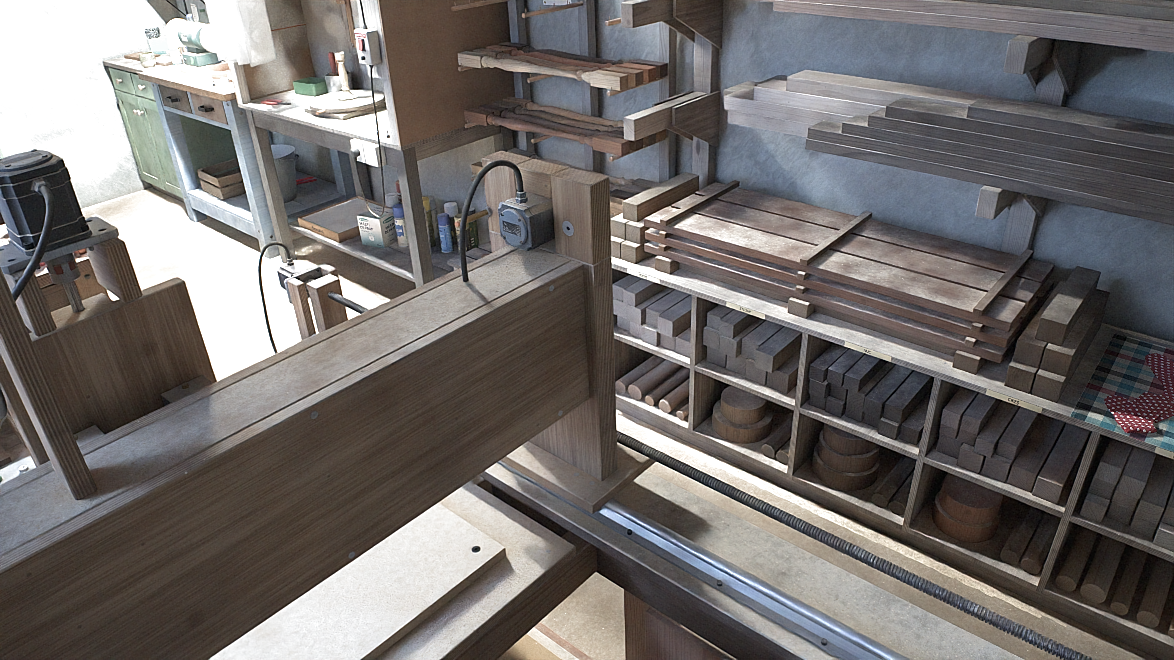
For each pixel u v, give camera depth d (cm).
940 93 200.7
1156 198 164.3
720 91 273.9
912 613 98.9
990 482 202.7
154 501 64.2
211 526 69.1
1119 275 212.8
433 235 379.4
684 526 114.1
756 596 101.2
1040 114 175.1
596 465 112.8
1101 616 195.5
